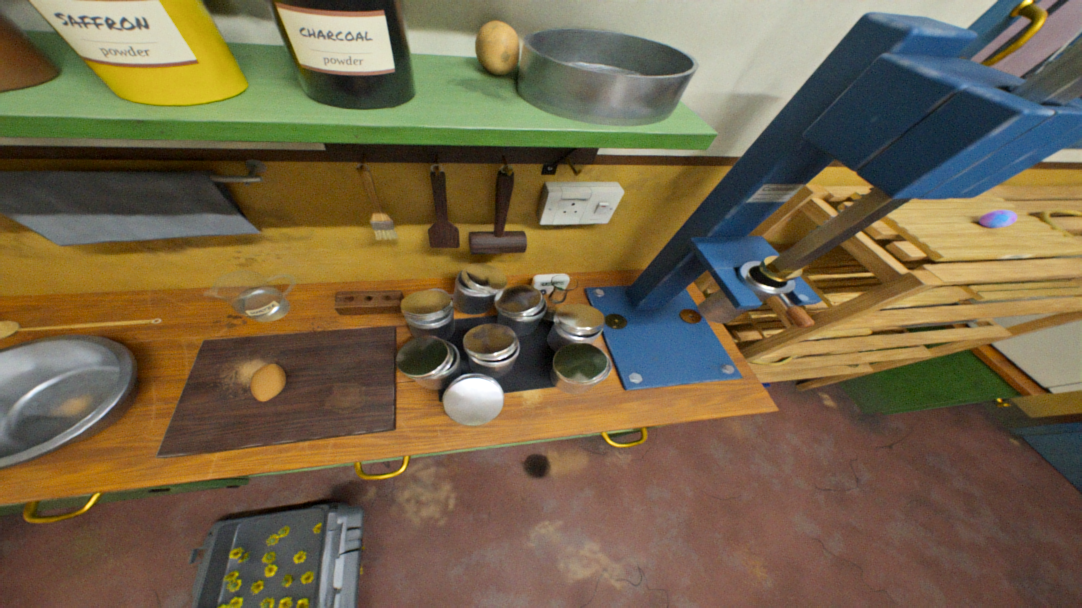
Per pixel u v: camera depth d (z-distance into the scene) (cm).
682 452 137.5
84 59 22.9
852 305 59.2
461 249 71.4
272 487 117.3
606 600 106.6
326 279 75.4
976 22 42.1
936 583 117.3
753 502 128.2
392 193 55.4
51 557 101.3
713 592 110.3
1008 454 149.8
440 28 35.9
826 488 133.8
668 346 71.9
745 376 70.5
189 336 64.9
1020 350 112.7
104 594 97.5
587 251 77.8
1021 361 112.7
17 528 104.7
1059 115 23.5
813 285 73.4
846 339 90.3
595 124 30.3
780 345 73.2
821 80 35.6
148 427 54.4
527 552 112.4
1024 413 152.5
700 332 75.1
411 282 78.2
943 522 129.9
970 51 46.2
